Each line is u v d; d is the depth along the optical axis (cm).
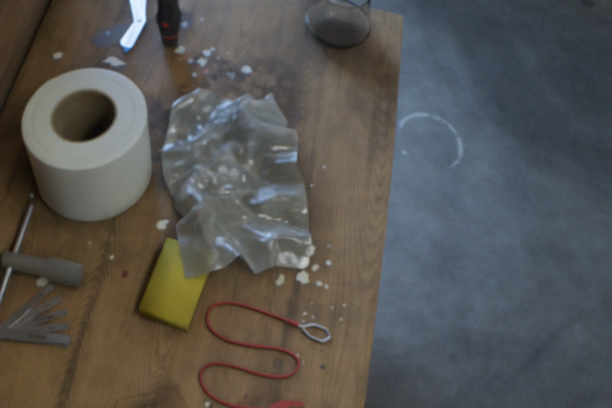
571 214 193.3
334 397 86.5
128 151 86.7
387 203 94.7
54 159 86.5
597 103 206.8
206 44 105.2
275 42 104.8
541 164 199.2
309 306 90.4
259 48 104.5
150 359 89.3
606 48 215.2
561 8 221.7
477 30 217.6
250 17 106.8
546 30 217.8
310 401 86.6
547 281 186.7
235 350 89.1
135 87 89.6
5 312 92.4
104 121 94.5
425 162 200.4
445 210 195.0
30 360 90.1
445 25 218.5
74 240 95.2
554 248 189.9
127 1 109.2
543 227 192.2
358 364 87.7
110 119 93.2
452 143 202.4
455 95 208.3
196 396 87.5
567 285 186.0
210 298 91.4
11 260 92.4
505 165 199.3
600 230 191.2
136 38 106.3
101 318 91.4
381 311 186.2
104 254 94.2
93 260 94.0
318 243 93.2
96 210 93.5
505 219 193.4
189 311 88.5
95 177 87.6
